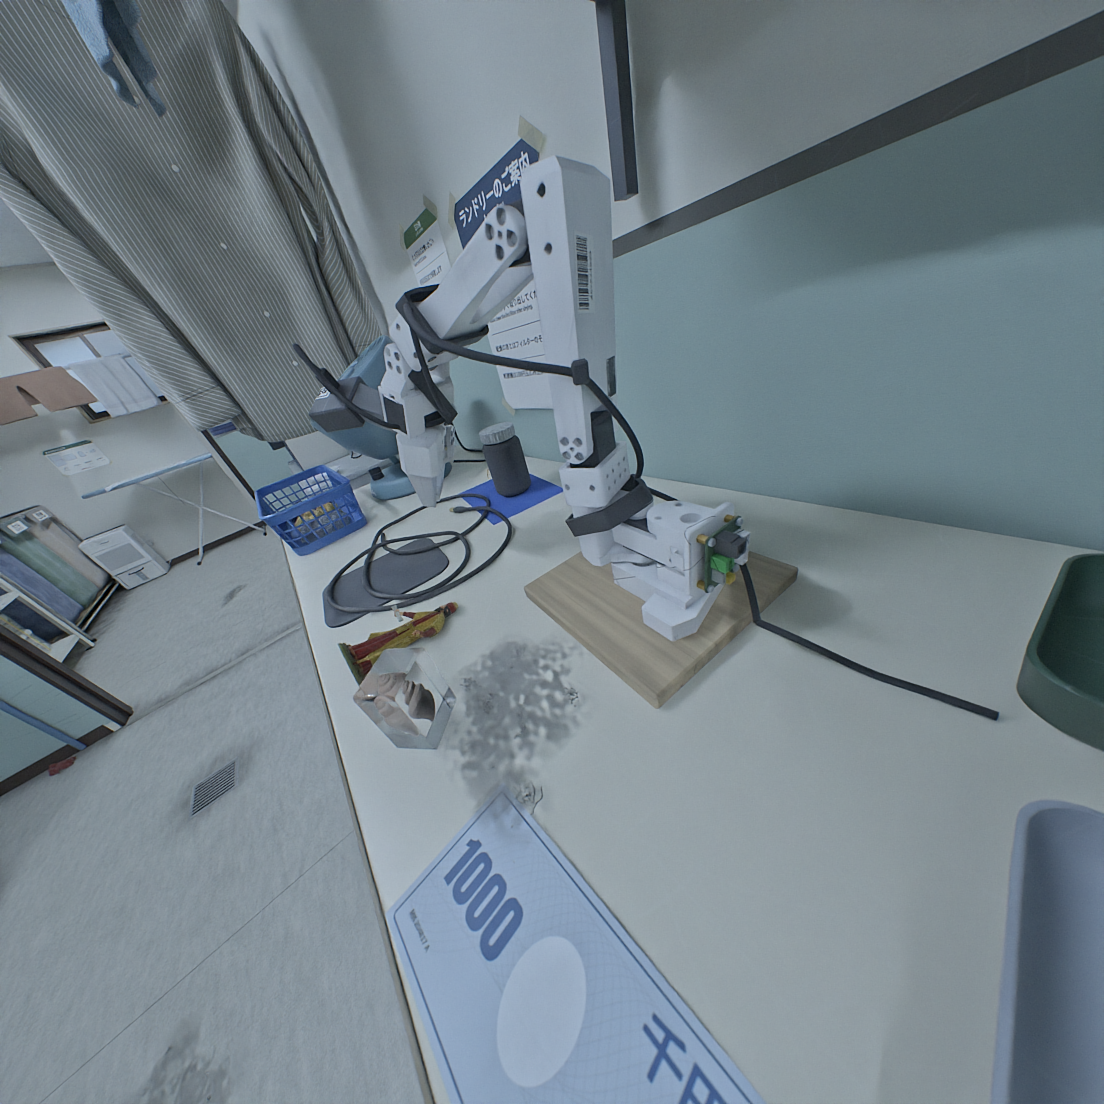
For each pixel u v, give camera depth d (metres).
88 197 0.573
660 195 0.324
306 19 0.555
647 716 0.215
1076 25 0.166
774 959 0.130
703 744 0.195
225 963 0.843
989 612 0.216
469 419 0.842
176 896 0.991
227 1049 0.727
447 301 0.218
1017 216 0.201
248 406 0.771
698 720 0.206
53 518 2.929
